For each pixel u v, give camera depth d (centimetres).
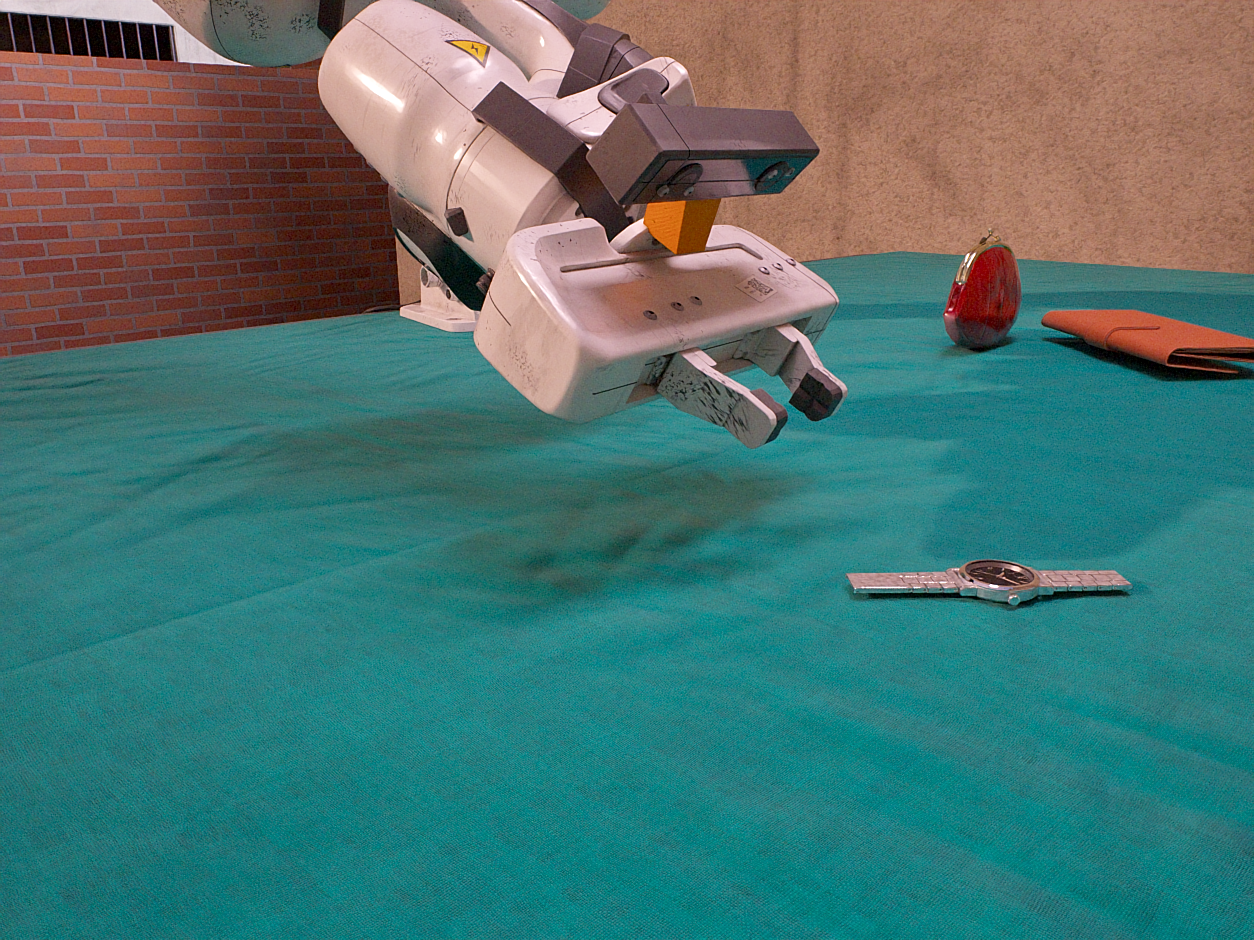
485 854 24.8
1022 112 187.6
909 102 203.6
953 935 22.1
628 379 39.2
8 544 45.2
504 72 48.9
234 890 23.6
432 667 34.0
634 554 43.7
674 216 43.3
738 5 228.8
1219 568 41.8
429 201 49.7
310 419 66.9
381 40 49.1
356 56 49.5
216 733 30.1
